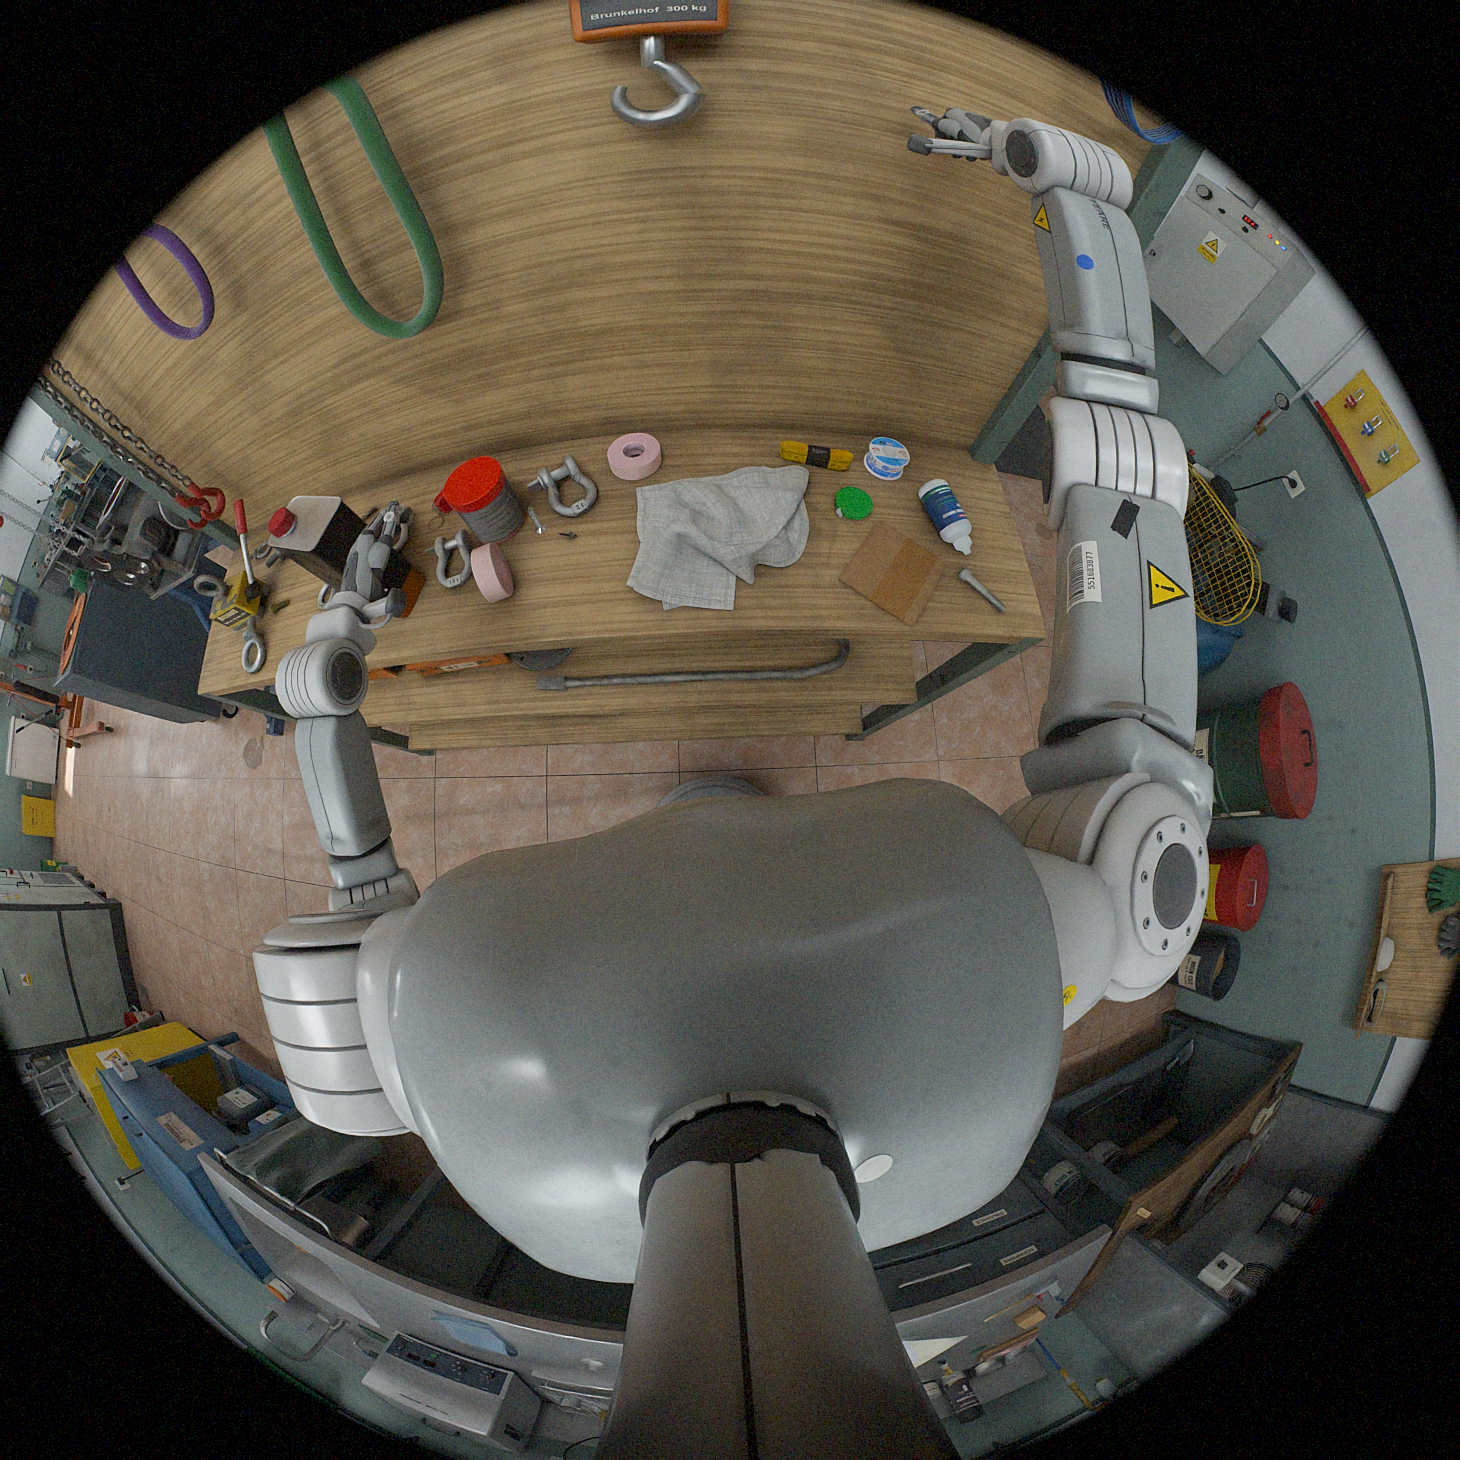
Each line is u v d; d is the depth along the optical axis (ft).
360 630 0.934
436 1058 0.233
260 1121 2.448
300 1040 0.302
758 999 0.242
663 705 2.830
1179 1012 3.779
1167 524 0.420
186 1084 2.365
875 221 0.753
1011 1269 1.242
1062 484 0.542
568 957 0.268
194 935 3.870
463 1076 0.230
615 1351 1.015
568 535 1.703
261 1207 0.994
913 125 0.339
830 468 1.788
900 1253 1.773
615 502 1.753
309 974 0.330
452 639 1.655
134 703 2.698
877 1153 0.218
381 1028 0.306
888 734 4.491
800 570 1.710
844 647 2.845
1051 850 0.426
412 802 4.322
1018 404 1.403
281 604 1.658
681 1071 0.225
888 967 0.253
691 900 0.284
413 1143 3.618
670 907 0.281
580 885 0.319
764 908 0.275
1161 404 3.403
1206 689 3.987
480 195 0.553
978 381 1.392
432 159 0.344
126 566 1.382
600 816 4.337
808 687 2.858
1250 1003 2.529
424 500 1.768
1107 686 0.450
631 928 0.274
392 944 0.367
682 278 1.036
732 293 1.108
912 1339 1.007
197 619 3.418
